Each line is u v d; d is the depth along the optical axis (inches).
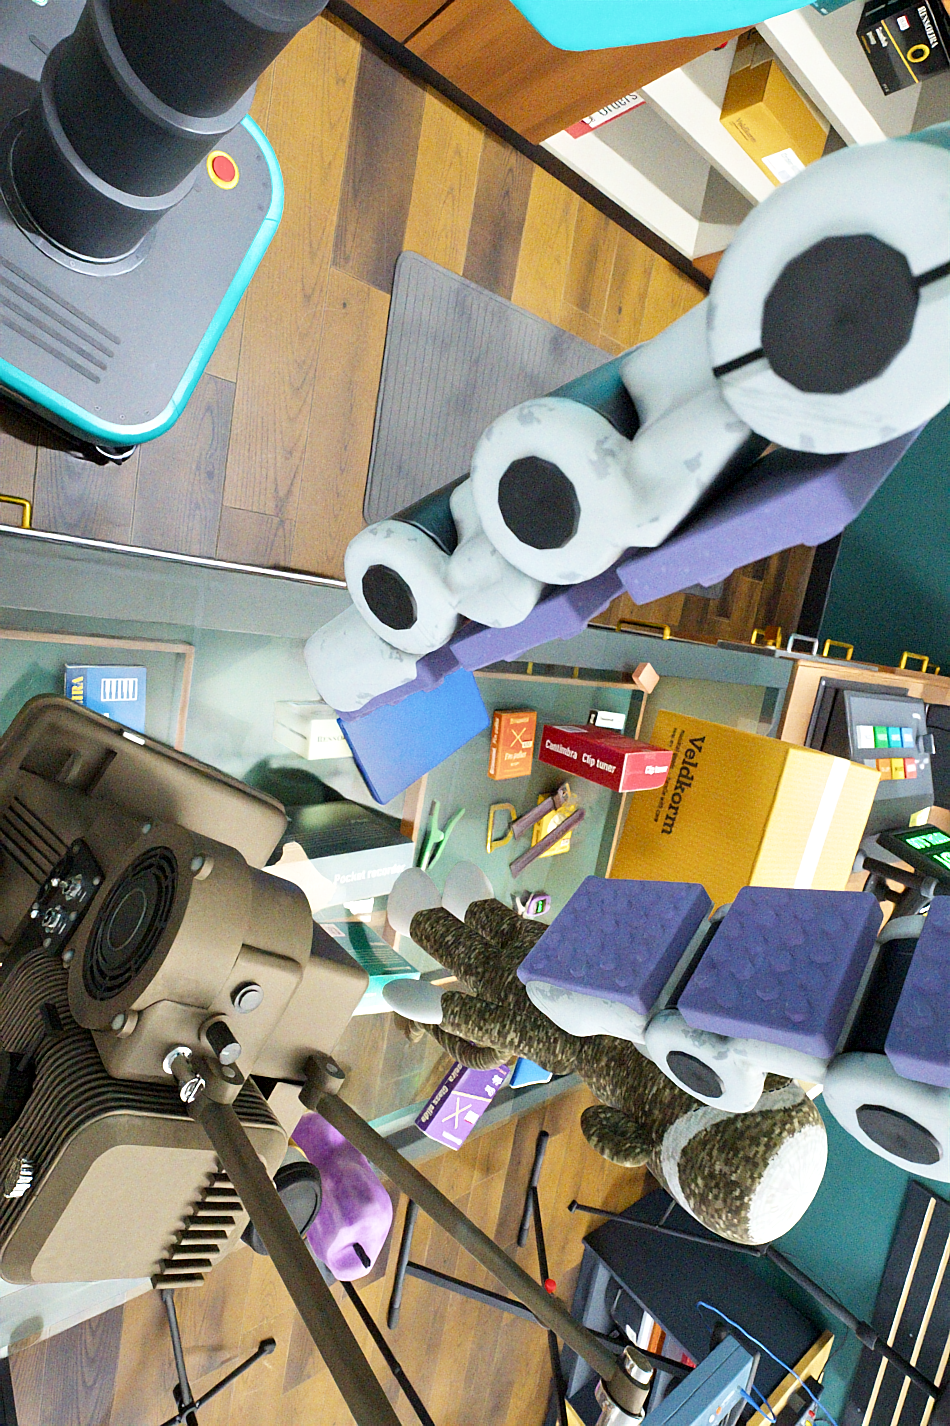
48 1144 10.31
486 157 63.20
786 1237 114.20
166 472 52.66
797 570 112.63
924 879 40.61
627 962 3.88
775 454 2.47
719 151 59.97
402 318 61.35
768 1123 15.60
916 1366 99.01
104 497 50.52
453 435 67.11
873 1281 104.27
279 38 21.72
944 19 50.43
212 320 43.65
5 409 45.93
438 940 23.75
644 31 15.22
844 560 111.69
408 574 2.83
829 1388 108.29
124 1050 10.85
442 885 40.90
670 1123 16.45
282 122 52.33
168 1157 10.83
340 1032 14.32
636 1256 115.12
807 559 113.82
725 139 60.09
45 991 12.90
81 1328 63.80
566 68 51.65
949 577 100.59
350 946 34.53
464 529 2.82
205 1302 71.78
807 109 59.81
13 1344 60.16
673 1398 72.84
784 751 29.10
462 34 50.18
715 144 59.49
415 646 3.07
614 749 26.26
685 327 2.01
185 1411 67.06
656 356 2.08
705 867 30.58
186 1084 10.61
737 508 1.98
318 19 52.31
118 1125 10.39
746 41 57.71
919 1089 2.70
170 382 42.94
